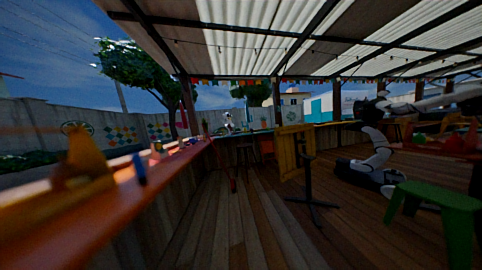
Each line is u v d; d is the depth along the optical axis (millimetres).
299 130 1097
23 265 158
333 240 772
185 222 1046
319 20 1186
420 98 3682
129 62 3358
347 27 1503
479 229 626
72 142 343
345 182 1417
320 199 1167
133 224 604
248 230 905
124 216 242
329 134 2882
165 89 4684
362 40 1781
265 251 746
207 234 906
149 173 477
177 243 858
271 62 2193
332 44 1834
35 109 2869
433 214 886
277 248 757
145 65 3992
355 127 1333
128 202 284
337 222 898
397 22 1507
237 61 2045
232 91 8917
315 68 2596
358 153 2391
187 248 814
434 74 4059
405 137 916
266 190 1414
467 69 3886
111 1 954
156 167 551
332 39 1641
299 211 1042
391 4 1261
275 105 2442
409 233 768
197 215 1116
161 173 463
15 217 203
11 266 159
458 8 1300
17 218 204
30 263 160
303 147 1149
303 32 1417
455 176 1320
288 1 1118
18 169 2249
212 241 846
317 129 2769
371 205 1029
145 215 687
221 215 1086
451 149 720
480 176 758
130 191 339
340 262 653
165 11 1080
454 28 1779
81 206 286
